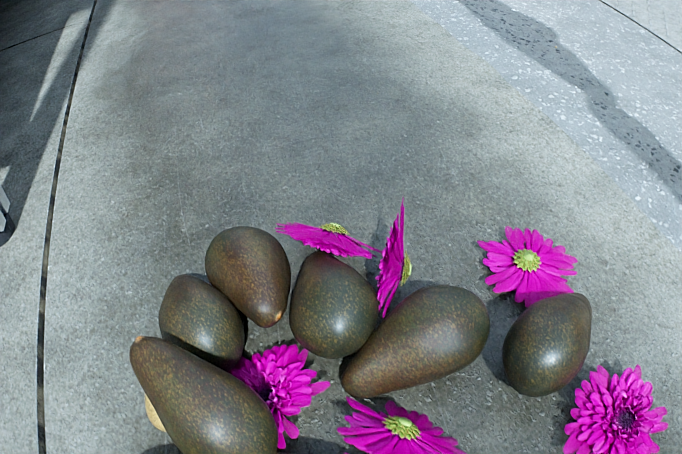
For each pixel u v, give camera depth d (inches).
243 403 11.42
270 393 13.77
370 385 13.87
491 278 16.85
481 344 13.82
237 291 14.76
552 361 12.34
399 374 13.67
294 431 13.03
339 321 13.71
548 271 17.05
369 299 14.37
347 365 14.45
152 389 11.64
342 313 13.78
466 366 14.00
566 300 13.79
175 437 11.23
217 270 15.55
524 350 12.77
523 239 18.09
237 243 15.77
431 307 13.84
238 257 15.34
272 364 14.53
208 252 16.28
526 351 12.71
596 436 12.27
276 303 14.30
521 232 18.33
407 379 13.69
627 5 35.71
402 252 15.68
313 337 13.90
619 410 12.55
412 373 13.59
